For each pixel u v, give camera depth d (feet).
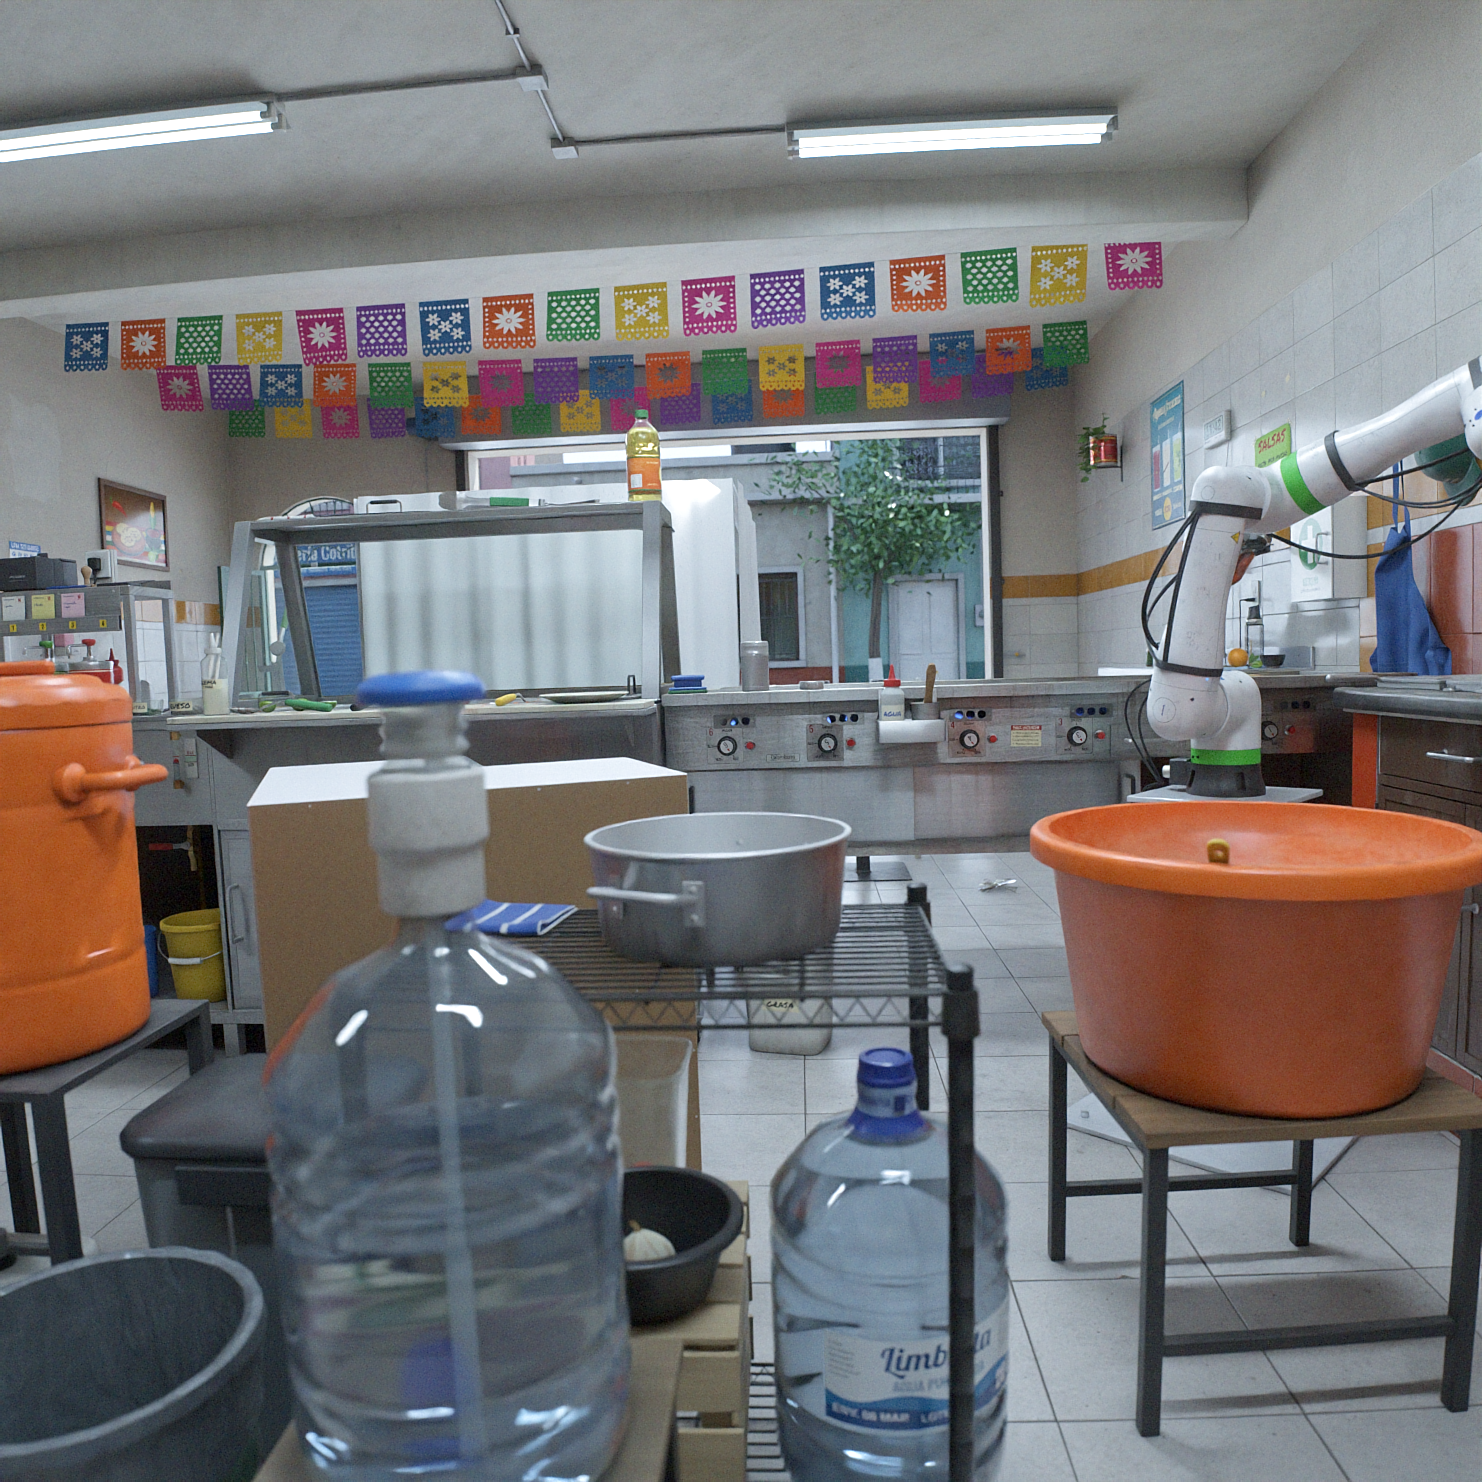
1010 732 8.552
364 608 11.092
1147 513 18.681
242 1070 4.338
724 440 24.041
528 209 14.521
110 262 14.934
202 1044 4.800
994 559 23.441
